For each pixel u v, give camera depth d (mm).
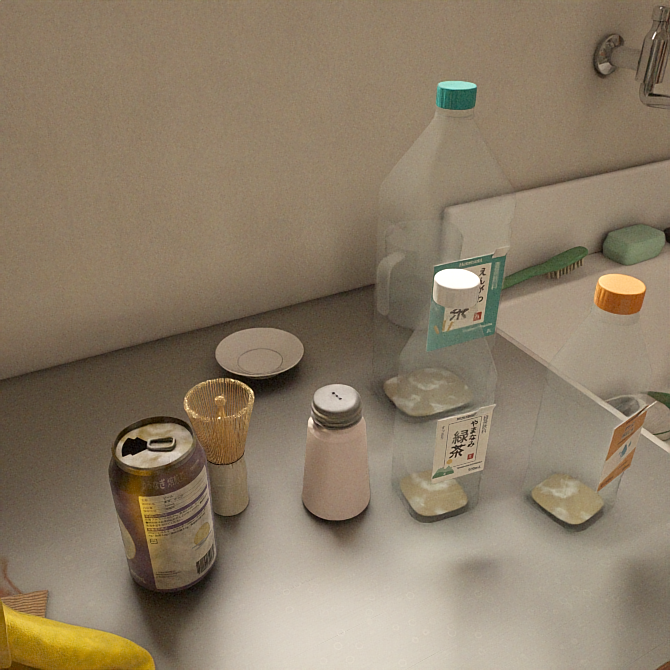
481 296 607
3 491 585
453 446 513
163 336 801
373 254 898
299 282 860
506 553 532
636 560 527
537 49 872
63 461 617
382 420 670
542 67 889
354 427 523
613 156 1036
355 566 521
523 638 470
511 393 708
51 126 638
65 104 635
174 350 774
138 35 638
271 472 607
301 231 826
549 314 1004
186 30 656
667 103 863
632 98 998
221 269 797
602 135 1003
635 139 1043
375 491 588
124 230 718
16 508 569
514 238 985
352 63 756
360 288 903
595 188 1020
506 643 467
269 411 681
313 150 783
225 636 470
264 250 813
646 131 1046
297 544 538
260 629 475
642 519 563
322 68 742
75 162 663
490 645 465
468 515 565
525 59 870
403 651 461
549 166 980
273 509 570
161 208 727
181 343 786
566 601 495
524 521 560
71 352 754
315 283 873
